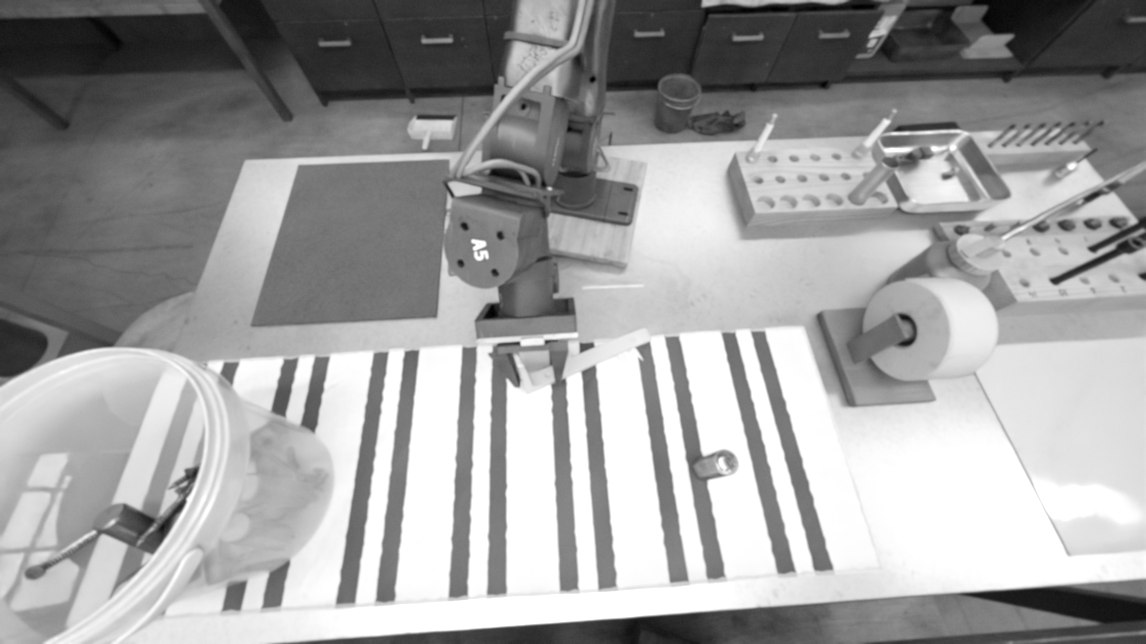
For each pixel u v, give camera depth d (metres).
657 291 0.549
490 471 0.448
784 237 0.589
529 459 0.454
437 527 0.425
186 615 0.391
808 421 0.474
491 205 0.289
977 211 0.612
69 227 1.647
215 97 1.990
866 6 1.750
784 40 1.745
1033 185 0.635
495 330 0.384
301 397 0.483
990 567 0.413
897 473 0.451
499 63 1.808
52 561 0.302
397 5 1.583
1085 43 1.886
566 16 0.284
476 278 0.305
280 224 0.590
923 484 0.446
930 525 0.429
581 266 0.566
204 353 0.508
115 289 1.524
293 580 0.404
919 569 0.412
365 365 0.501
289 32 1.646
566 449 0.459
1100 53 1.935
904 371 0.434
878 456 0.459
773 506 0.435
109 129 1.891
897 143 0.654
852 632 0.872
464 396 0.485
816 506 0.435
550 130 0.315
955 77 2.065
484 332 0.385
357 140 1.869
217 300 0.540
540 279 0.375
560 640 0.864
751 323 0.530
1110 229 0.584
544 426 0.470
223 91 2.010
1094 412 0.480
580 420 0.473
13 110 1.942
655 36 1.744
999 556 0.417
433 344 0.514
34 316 0.885
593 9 0.368
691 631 0.872
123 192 1.727
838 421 0.475
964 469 0.453
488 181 0.323
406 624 0.390
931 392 0.477
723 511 0.433
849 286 0.555
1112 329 0.529
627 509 0.433
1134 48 1.923
